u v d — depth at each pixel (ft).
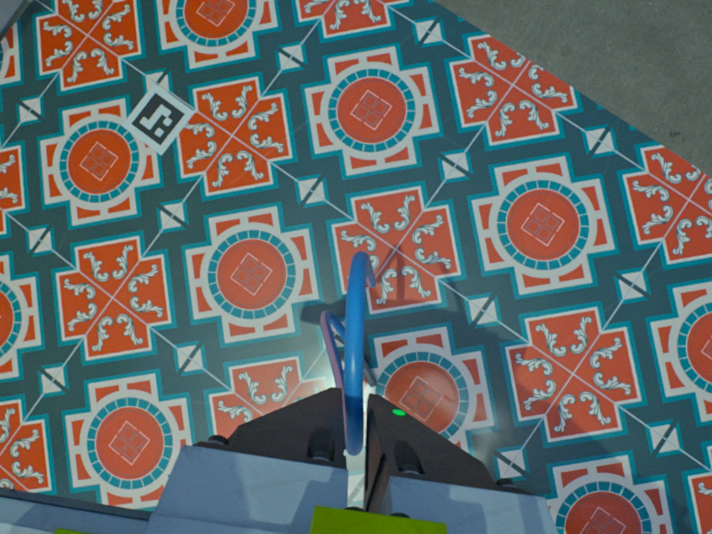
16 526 0.342
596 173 1.444
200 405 1.443
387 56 1.519
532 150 1.462
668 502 1.339
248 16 1.560
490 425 1.389
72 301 1.499
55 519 0.352
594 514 1.348
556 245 1.430
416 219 1.462
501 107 1.481
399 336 1.430
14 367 1.489
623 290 1.405
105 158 1.540
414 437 0.511
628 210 1.427
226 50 1.553
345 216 1.475
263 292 1.466
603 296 1.407
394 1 1.536
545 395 1.389
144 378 1.461
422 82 1.504
